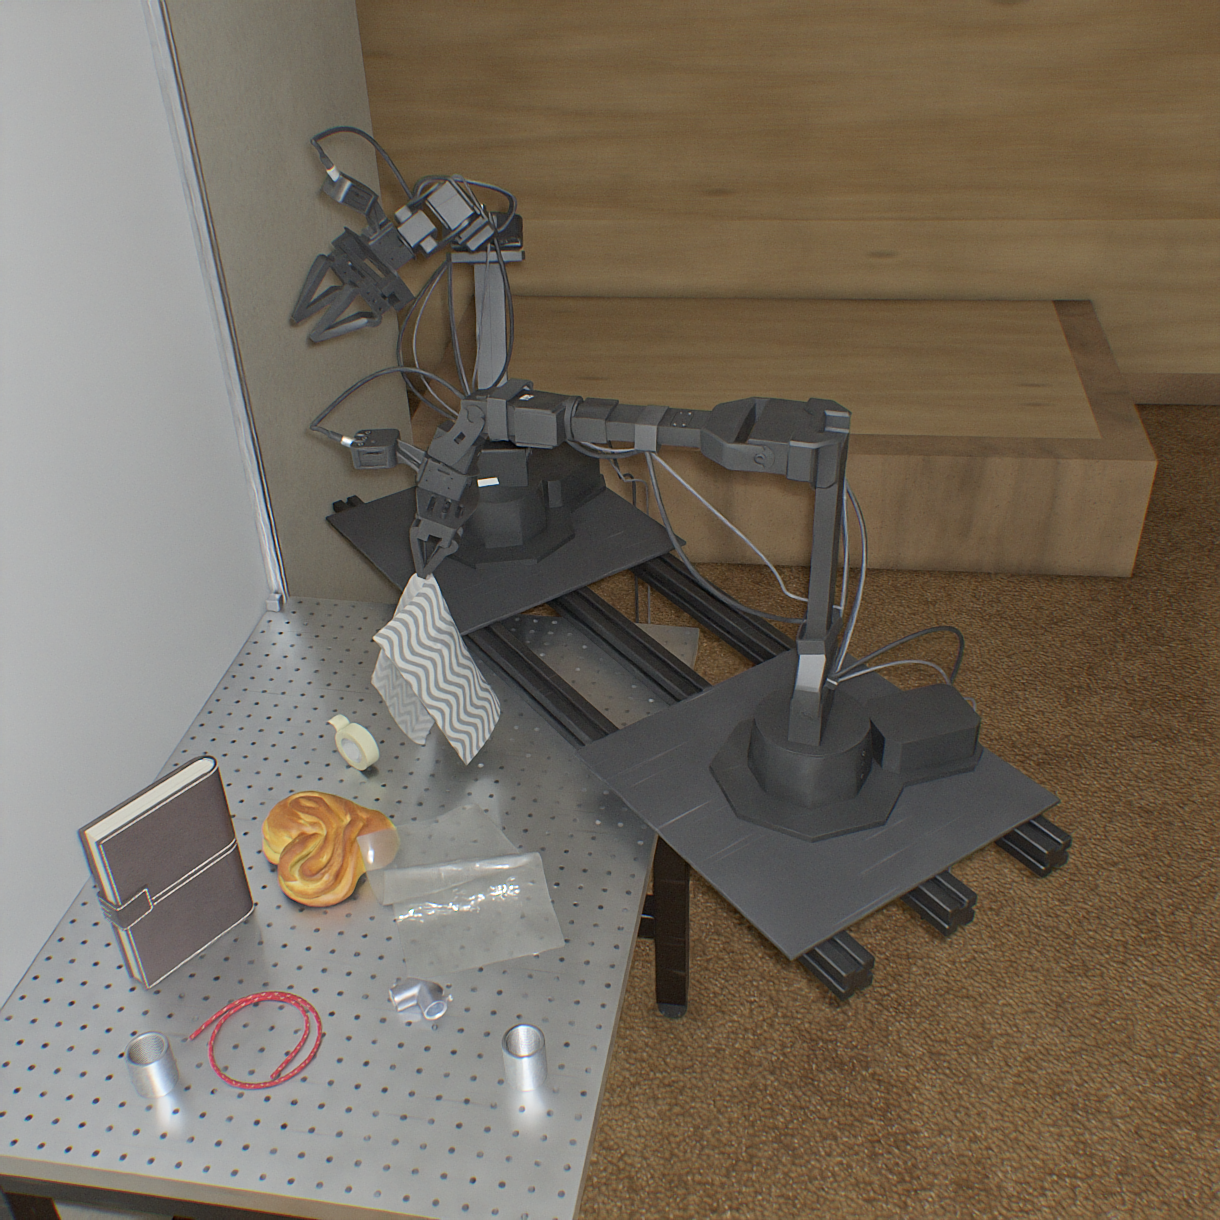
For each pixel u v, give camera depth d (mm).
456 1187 1219
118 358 1513
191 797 1356
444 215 1547
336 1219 1230
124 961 1409
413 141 3778
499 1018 1364
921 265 3810
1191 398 3944
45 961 1447
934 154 3635
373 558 1970
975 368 3500
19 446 1348
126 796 1606
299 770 1674
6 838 1381
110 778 1568
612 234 3862
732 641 1834
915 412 3319
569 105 3673
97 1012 1391
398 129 3764
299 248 2368
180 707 1720
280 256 2279
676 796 1544
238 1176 1237
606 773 1580
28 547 1376
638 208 3810
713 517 3307
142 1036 1306
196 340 1686
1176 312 3805
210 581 1773
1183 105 3500
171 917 1396
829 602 1412
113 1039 1363
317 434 2498
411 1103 1290
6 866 1385
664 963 2205
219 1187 1233
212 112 1991
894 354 3585
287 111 2289
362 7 3594
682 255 3873
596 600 1874
